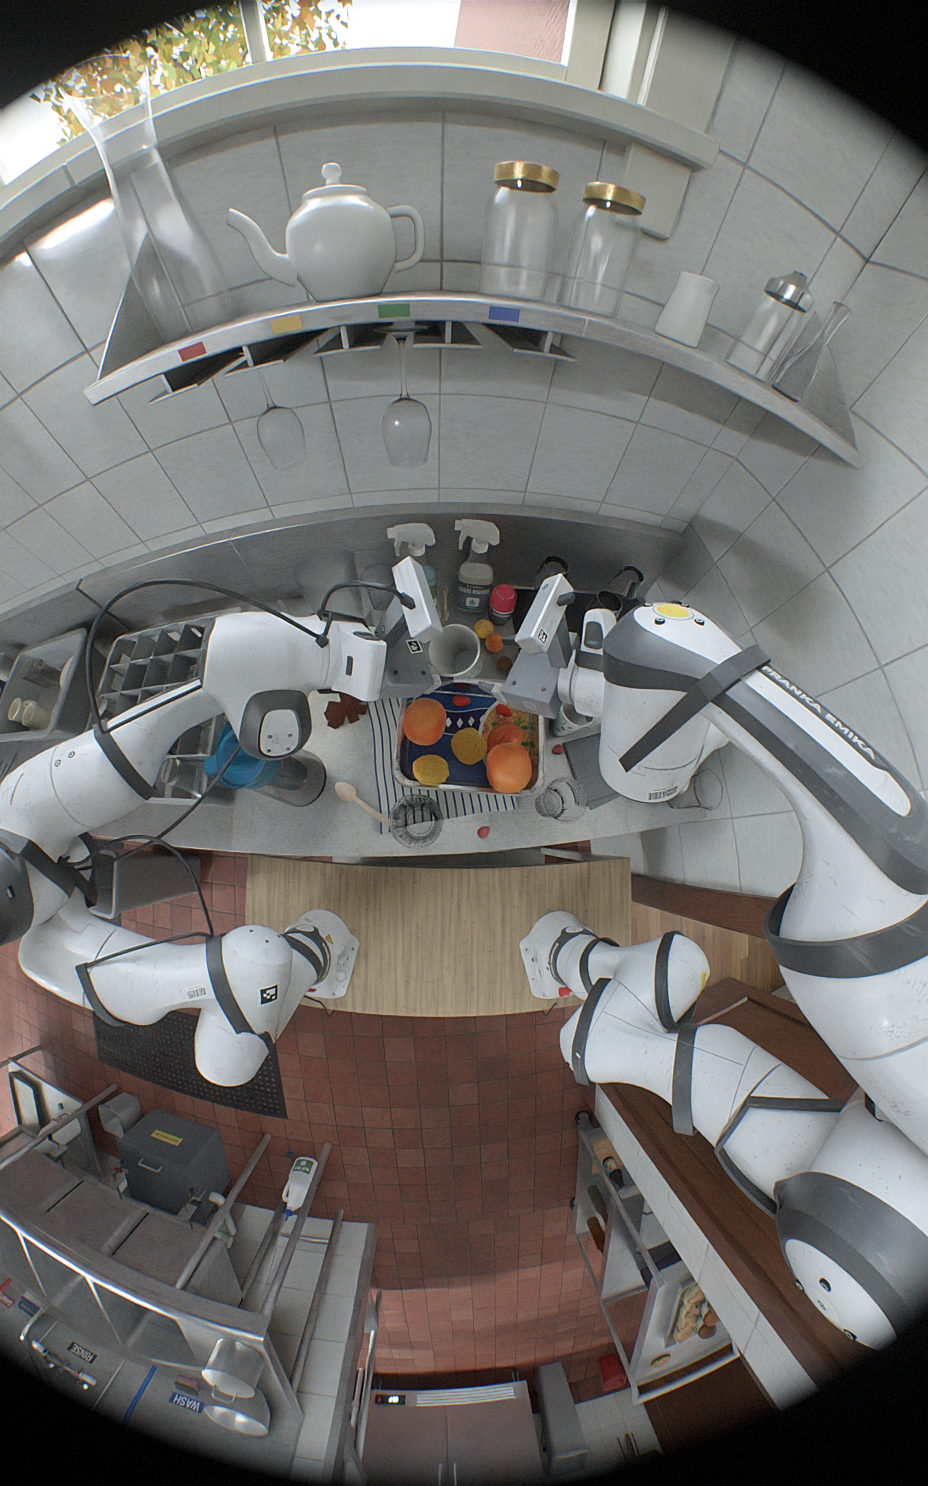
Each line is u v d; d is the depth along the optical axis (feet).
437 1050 3.744
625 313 0.733
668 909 2.418
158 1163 1.849
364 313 0.487
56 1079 2.515
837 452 0.584
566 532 2.090
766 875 1.485
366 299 0.487
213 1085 3.183
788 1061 1.736
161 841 0.911
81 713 2.130
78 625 2.239
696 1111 0.468
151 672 2.095
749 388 0.530
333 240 0.348
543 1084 3.507
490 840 2.043
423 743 2.024
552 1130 3.163
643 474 1.637
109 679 2.074
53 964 0.548
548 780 2.174
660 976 0.954
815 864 0.304
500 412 1.349
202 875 4.464
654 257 0.465
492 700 2.318
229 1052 0.792
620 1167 2.386
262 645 0.852
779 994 3.572
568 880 2.208
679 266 0.465
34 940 0.545
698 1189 0.960
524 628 0.924
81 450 0.965
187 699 1.085
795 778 0.340
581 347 0.939
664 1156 1.431
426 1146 3.078
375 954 2.014
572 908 2.140
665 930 4.336
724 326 0.636
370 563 2.366
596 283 0.635
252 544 1.979
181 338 0.577
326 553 2.203
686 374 0.936
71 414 0.759
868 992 0.180
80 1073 2.730
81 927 0.694
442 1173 2.862
